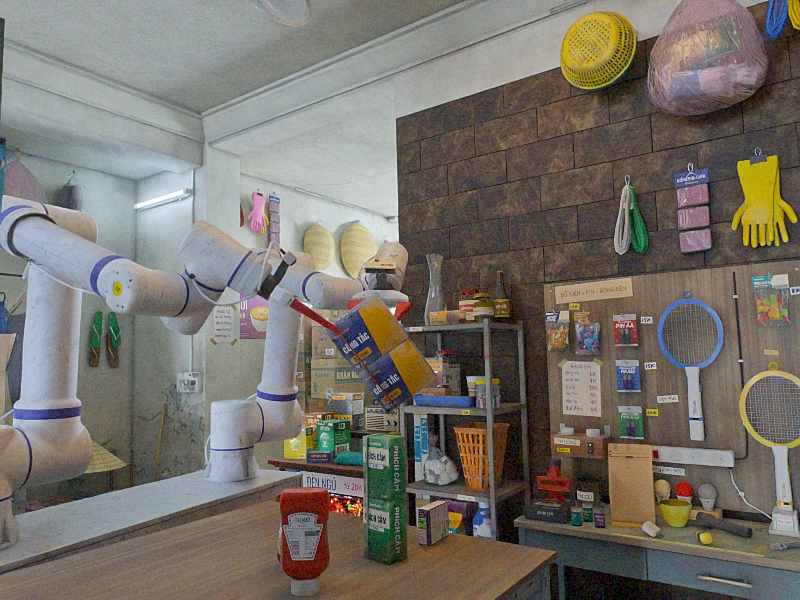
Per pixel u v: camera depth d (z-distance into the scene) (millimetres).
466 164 2700
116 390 4073
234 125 3659
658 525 1928
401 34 2825
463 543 1205
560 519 1973
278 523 1387
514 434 2477
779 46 2006
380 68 2991
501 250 2569
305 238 4888
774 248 1976
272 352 2247
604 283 2275
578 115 2404
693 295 2090
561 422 2340
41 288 1556
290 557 963
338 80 3143
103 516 1671
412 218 2859
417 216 2842
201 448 3666
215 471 2122
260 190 4563
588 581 2262
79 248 1297
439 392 2393
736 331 2005
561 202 2422
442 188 2769
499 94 2624
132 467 3828
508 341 2520
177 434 3820
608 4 2358
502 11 2573
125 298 1178
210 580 1034
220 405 2159
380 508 1110
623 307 2229
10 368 2999
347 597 946
